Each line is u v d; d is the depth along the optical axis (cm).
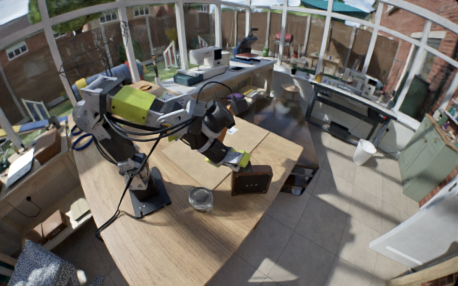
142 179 42.6
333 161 173.9
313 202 135.7
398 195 121.6
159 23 539.6
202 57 150.4
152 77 433.5
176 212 45.8
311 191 145.4
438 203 38.9
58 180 109.9
